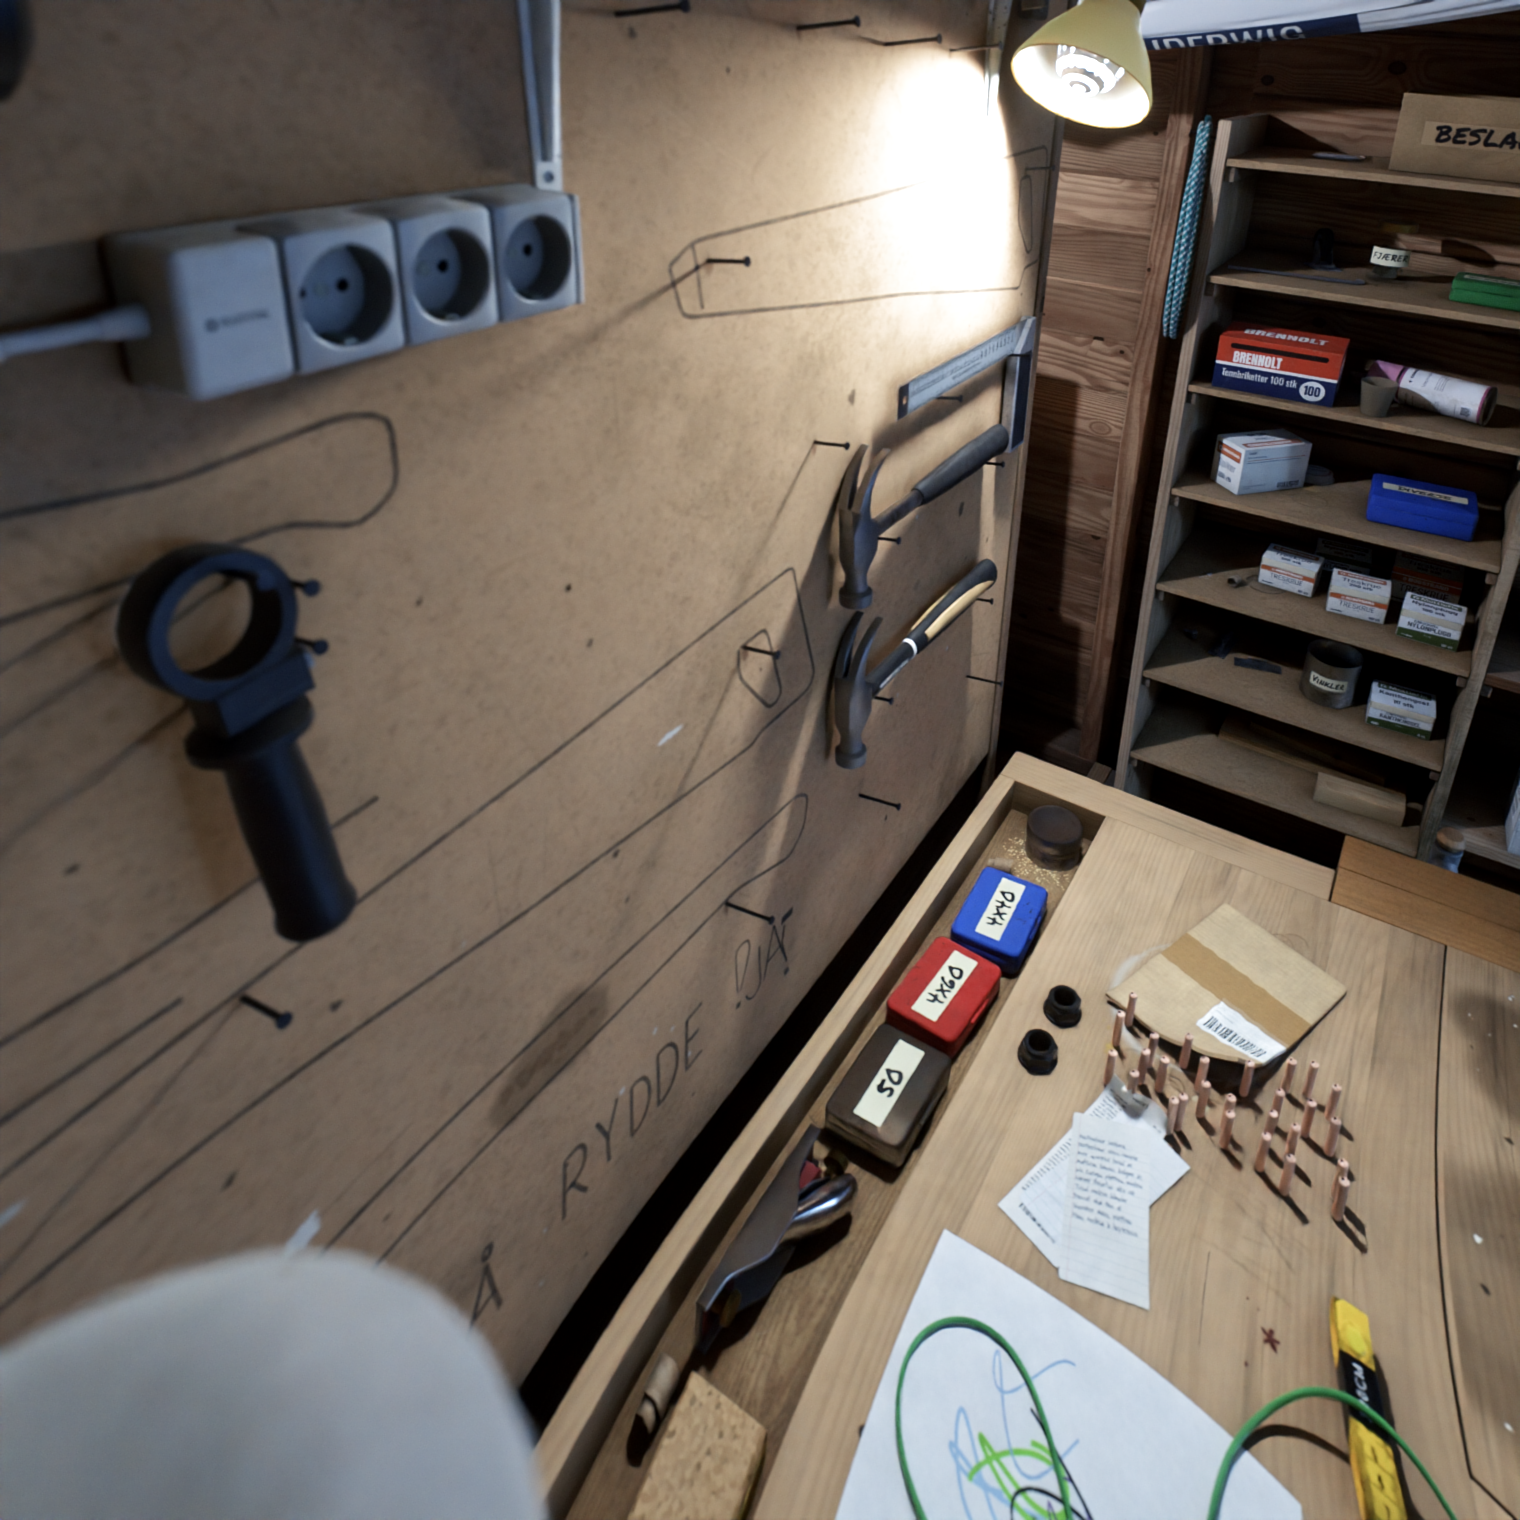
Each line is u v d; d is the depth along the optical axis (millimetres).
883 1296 811
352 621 495
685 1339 823
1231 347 1866
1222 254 1916
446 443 520
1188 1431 763
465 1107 638
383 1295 166
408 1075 590
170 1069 466
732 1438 759
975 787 1455
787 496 816
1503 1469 787
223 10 388
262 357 386
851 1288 815
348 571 487
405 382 492
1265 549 2211
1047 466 2563
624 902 742
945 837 1385
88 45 355
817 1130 928
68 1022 425
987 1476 734
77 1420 150
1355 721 1997
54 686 388
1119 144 2263
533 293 501
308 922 440
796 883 983
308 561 468
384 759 529
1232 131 1762
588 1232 795
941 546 1121
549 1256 756
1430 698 1988
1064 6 1094
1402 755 1911
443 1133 627
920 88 863
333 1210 567
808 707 927
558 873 670
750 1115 1037
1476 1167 937
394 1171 599
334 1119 551
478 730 581
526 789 626
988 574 1190
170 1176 482
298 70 417
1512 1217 907
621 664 680
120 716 410
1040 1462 742
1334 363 1797
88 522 385
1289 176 2023
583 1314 841
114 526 393
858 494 875
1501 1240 891
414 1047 590
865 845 1113
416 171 473
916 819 1234
